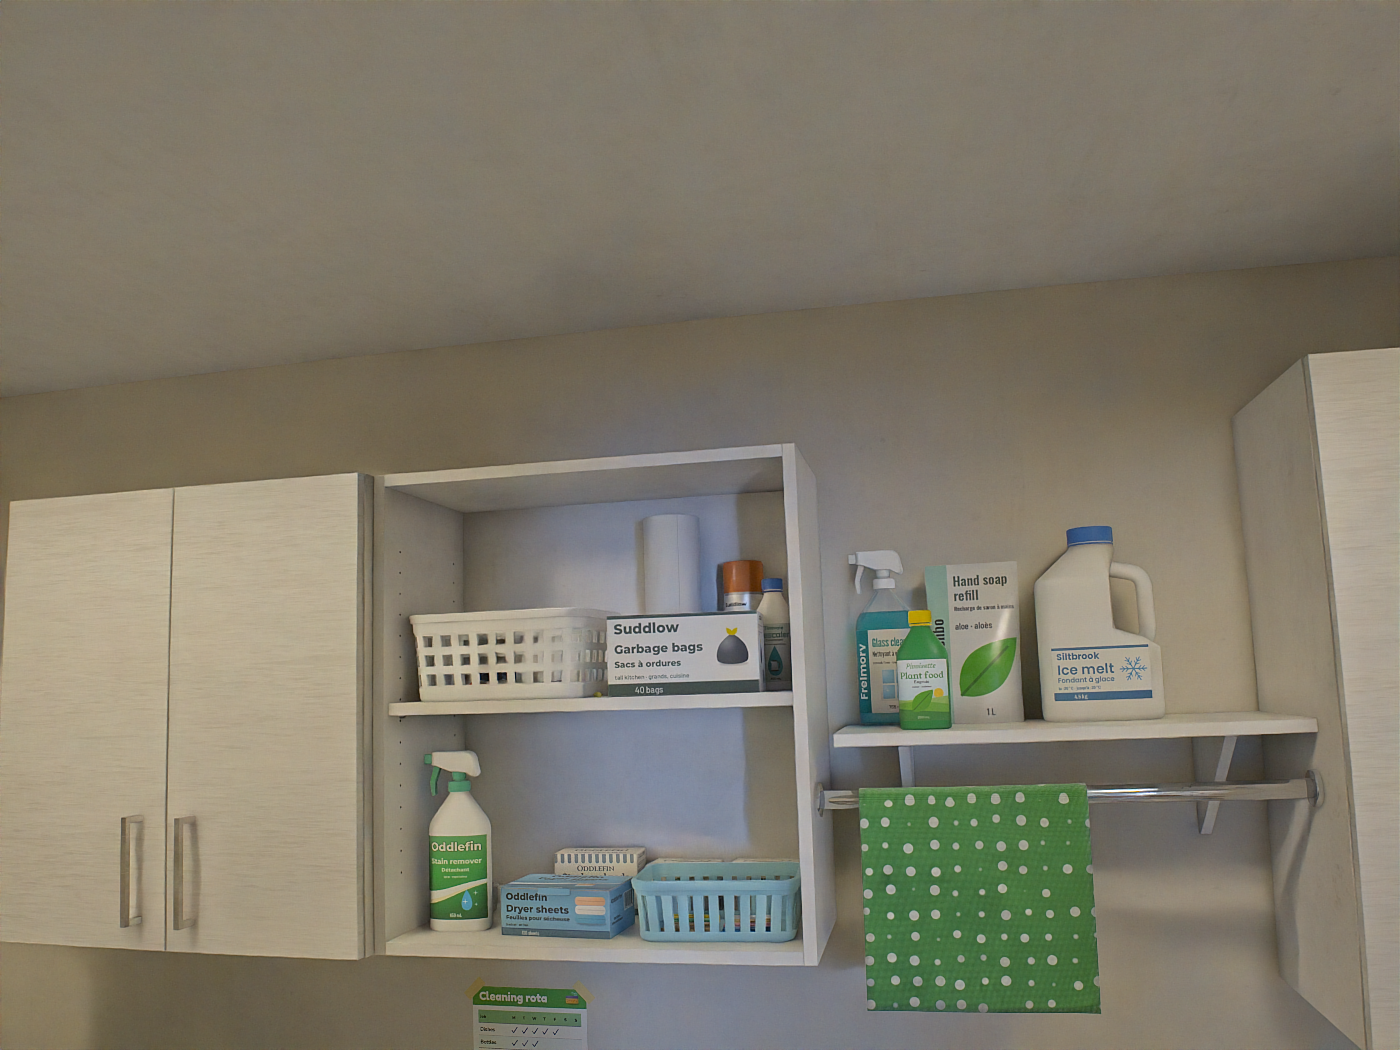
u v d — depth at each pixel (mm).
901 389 1777
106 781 1621
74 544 1686
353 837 1526
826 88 1132
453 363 1951
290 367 2022
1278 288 1673
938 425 1757
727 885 1484
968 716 1604
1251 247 1600
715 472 1610
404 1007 1821
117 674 1640
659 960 1456
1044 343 1738
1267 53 1076
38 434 2127
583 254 1560
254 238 1453
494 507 1857
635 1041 1734
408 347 1957
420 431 1948
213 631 1613
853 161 1300
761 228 1490
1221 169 1339
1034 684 1676
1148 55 1079
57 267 1514
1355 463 1286
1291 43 1058
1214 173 1351
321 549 1592
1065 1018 1605
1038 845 1408
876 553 1700
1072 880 1392
